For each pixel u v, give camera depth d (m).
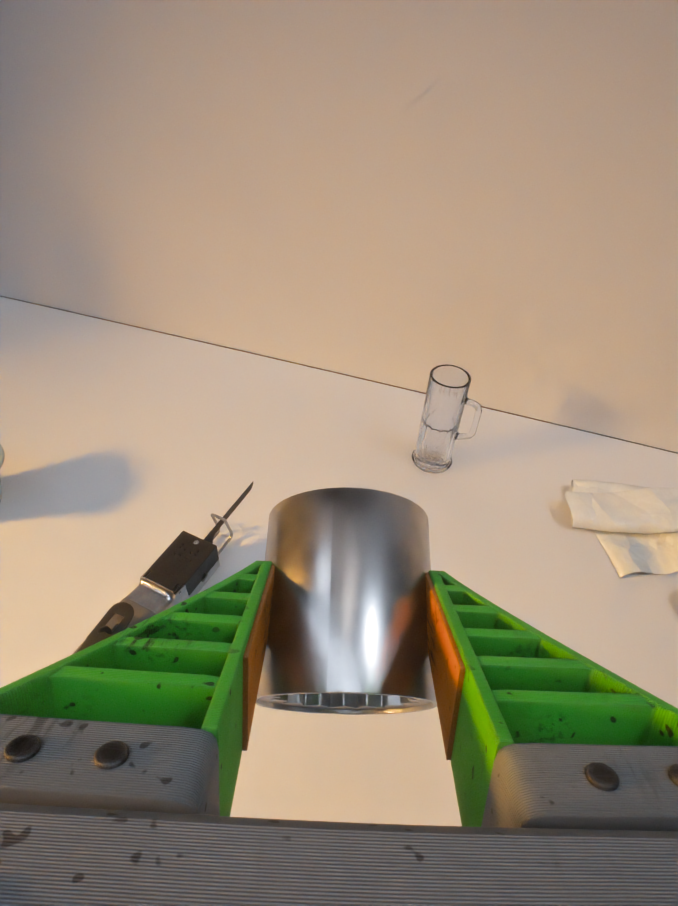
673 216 0.552
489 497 0.635
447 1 0.498
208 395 0.739
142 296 0.814
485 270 0.644
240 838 0.057
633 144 0.525
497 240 0.619
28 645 0.469
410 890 0.053
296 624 0.131
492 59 0.516
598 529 0.596
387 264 0.674
